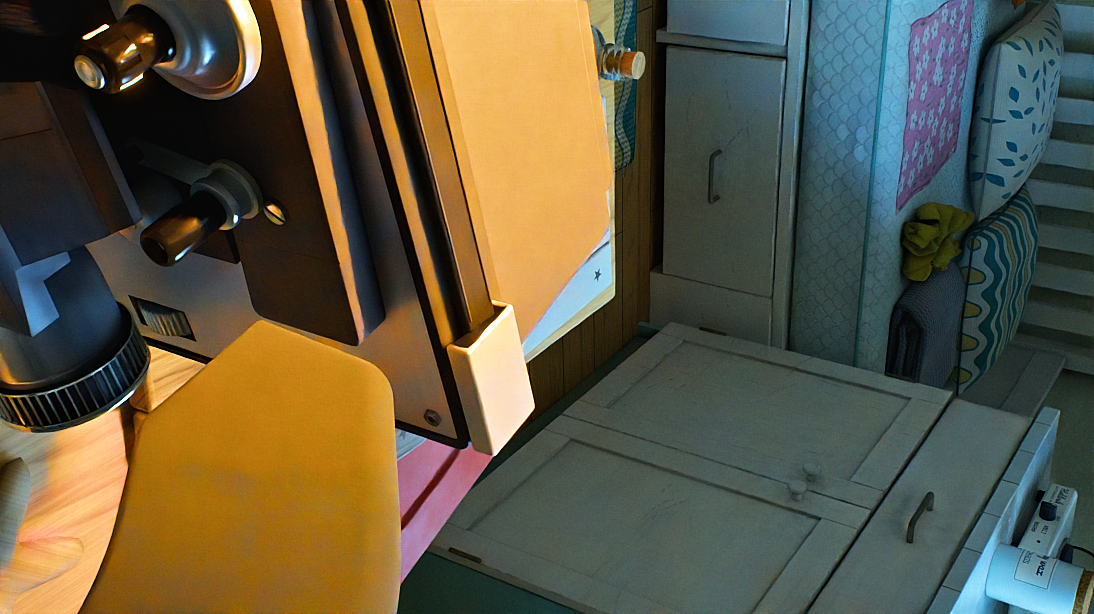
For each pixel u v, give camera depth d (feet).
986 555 6.533
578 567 6.491
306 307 1.085
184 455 0.388
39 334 1.156
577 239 1.316
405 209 1.009
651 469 7.285
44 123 0.950
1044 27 9.183
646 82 8.390
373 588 0.359
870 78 7.658
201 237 0.981
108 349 1.212
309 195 0.985
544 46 1.184
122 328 1.237
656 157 8.752
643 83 8.357
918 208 8.450
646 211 8.799
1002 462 7.230
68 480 1.803
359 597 0.354
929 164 8.511
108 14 1.005
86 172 0.969
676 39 8.290
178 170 1.047
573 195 1.290
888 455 7.314
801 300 8.505
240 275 1.208
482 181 1.132
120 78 0.819
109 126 1.103
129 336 1.230
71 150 0.960
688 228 8.721
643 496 7.044
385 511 0.393
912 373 8.650
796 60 7.854
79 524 1.838
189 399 0.414
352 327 1.066
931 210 8.401
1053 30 9.236
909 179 8.190
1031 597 6.574
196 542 0.356
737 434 7.601
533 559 6.524
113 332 1.218
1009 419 7.644
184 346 1.356
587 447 7.516
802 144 8.122
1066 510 7.331
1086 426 10.173
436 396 1.153
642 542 6.665
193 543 0.356
